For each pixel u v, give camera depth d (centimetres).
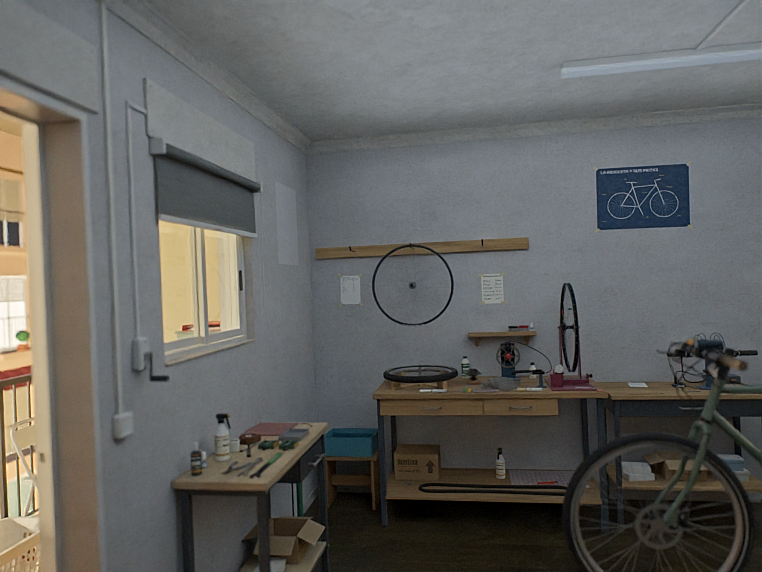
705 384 358.1
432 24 227.9
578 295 382.2
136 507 195.6
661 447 199.8
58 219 177.3
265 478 215.9
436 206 398.0
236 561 272.1
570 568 291.3
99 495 176.8
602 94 326.0
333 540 334.1
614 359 378.7
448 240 396.8
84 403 176.3
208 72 258.2
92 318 176.9
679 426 372.1
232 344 280.9
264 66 264.2
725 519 340.7
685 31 244.5
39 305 175.5
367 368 407.7
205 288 262.8
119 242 192.1
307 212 412.5
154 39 216.6
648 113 366.5
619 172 376.8
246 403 291.2
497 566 296.3
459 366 396.4
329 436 396.4
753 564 287.9
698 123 368.4
